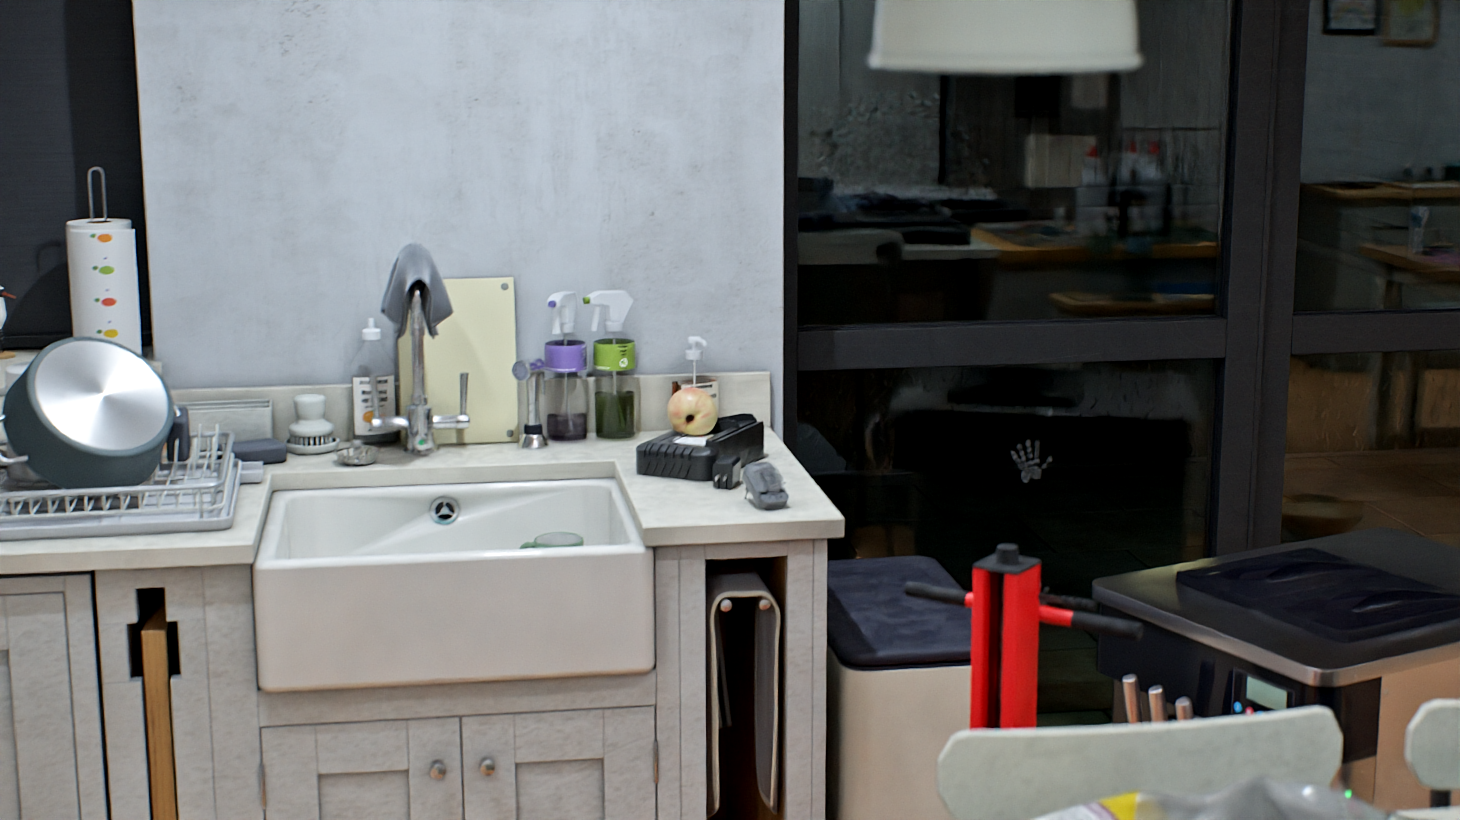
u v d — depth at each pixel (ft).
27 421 10.008
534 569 10.042
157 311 11.682
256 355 11.818
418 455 11.590
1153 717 10.458
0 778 9.965
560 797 10.424
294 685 9.974
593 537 11.505
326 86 11.574
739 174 12.040
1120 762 6.747
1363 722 9.968
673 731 10.419
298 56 11.517
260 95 11.528
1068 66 3.843
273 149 11.599
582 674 10.198
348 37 11.538
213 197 11.602
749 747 11.763
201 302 11.710
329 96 11.588
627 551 10.102
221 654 9.976
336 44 11.536
